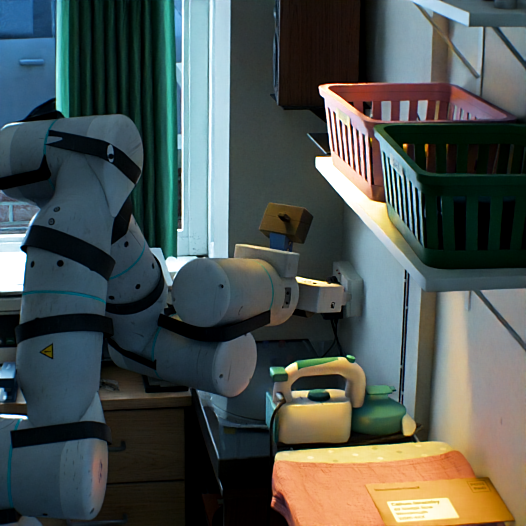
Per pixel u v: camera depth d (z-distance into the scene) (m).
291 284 2.079
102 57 3.476
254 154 3.215
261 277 2.021
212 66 3.678
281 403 2.475
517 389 2.225
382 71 2.885
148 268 1.953
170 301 3.230
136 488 3.132
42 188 1.789
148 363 2.031
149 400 3.064
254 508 2.706
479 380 2.417
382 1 2.861
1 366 3.210
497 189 1.814
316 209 3.276
